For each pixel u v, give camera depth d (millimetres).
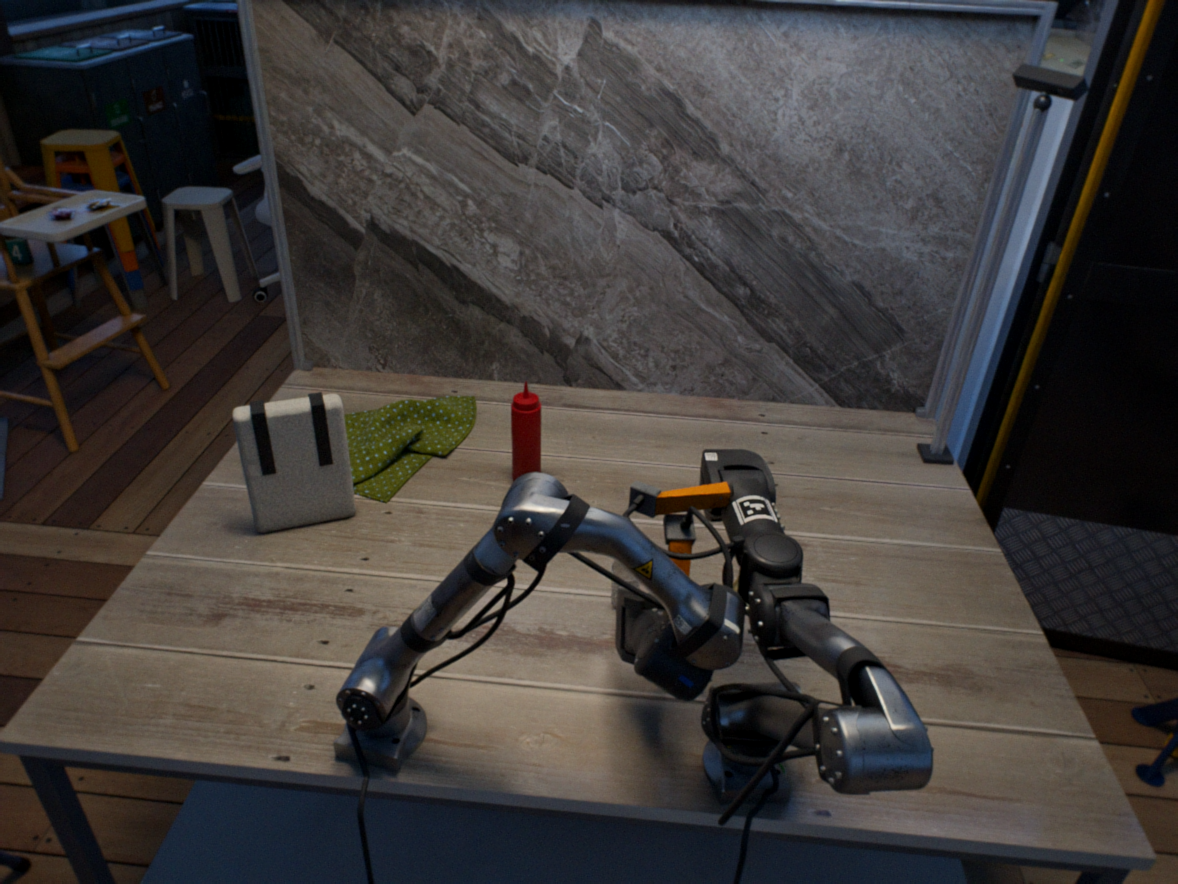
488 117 1643
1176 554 2086
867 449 1762
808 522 1544
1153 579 2135
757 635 907
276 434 1367
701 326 1833
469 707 1164
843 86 1560
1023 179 1441
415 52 1593
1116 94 1670
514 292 1829
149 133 4557
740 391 1907
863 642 1296
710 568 1427
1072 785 1096
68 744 1090
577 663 1238
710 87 1581
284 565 1392
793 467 1694
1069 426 1988
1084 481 2048
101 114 4155
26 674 2102
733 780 1051
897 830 1033
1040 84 1367
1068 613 2244
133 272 3840
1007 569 1455
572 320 1852
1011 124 1551
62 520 2608
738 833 1074
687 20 1525
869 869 1518
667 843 1545
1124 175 1698
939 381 1836
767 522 1007
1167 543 2077
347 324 1904
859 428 1832
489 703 1171
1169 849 1823
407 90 1630
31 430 3024
